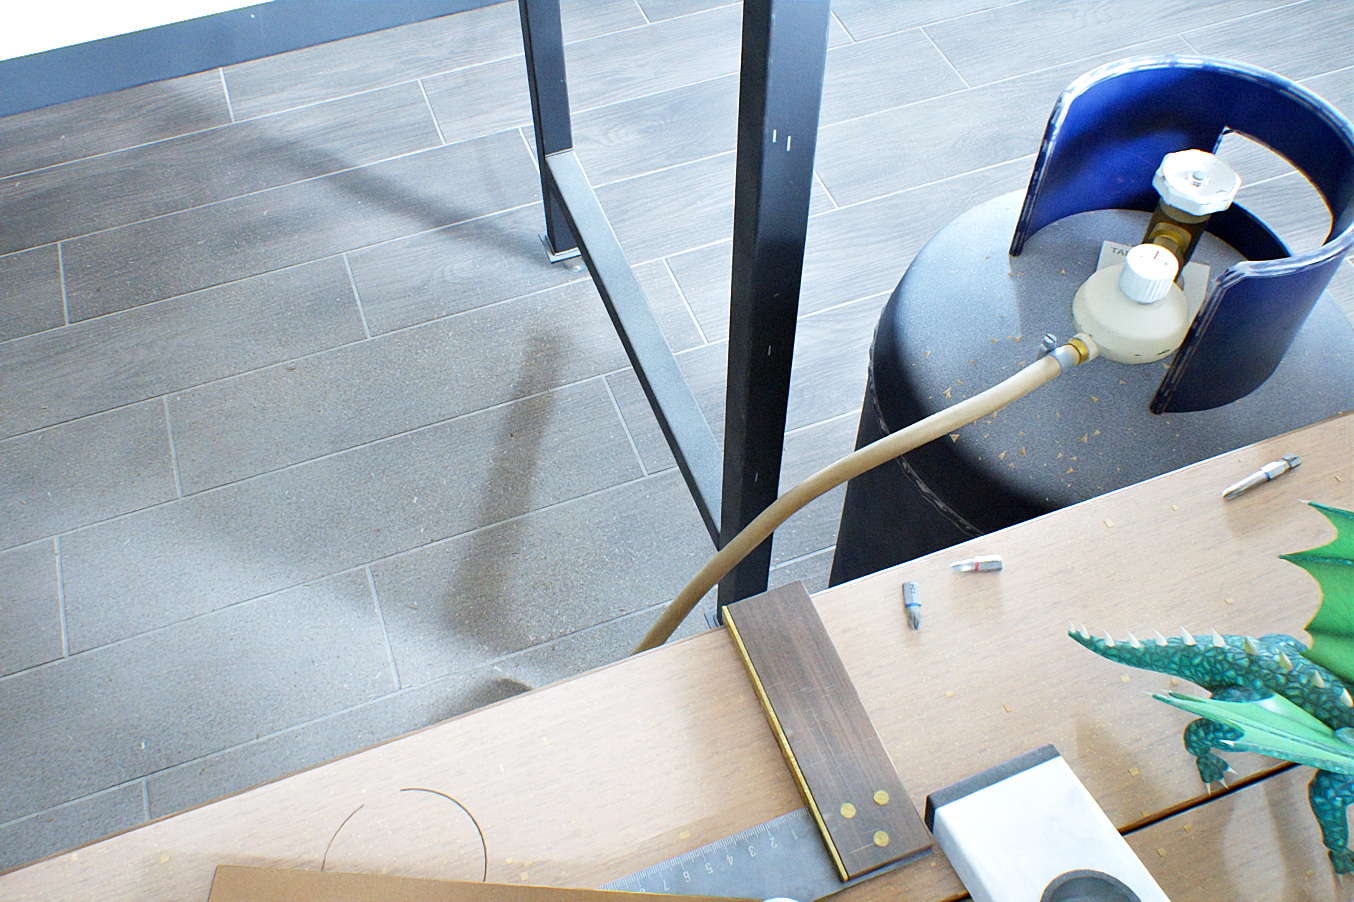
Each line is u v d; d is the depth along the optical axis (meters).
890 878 0.527
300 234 1.783
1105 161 0.876
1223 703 0.497
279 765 1.307
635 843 0.538
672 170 1.851
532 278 1.723
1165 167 0.771
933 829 0.532
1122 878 0.492
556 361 1.632
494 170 1.858
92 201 1.833
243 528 1.485
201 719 1.340
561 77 1.447
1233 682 0.529
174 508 1.504
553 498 1.503
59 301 1.713
